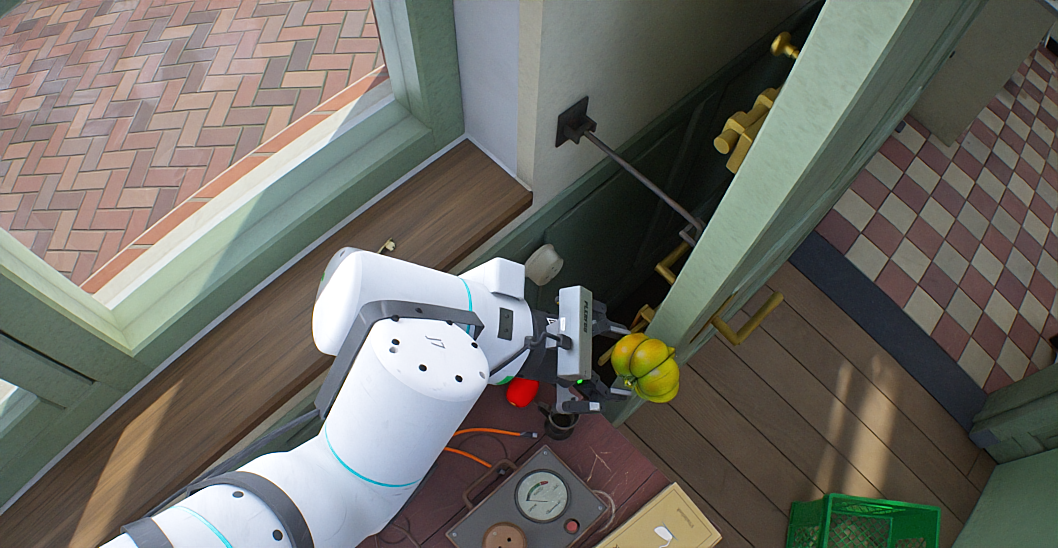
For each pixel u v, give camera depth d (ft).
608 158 2.900
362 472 1.477
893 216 6.983
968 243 6.831
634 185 3.754
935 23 1.410
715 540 2.955
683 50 2.627
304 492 1.262
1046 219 7.069
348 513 1.351
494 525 2.857
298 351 2.199
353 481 1.475
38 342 1.560
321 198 2.277
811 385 5.991
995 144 7.680
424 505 3.146
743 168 1.411
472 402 1.457
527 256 3.192
